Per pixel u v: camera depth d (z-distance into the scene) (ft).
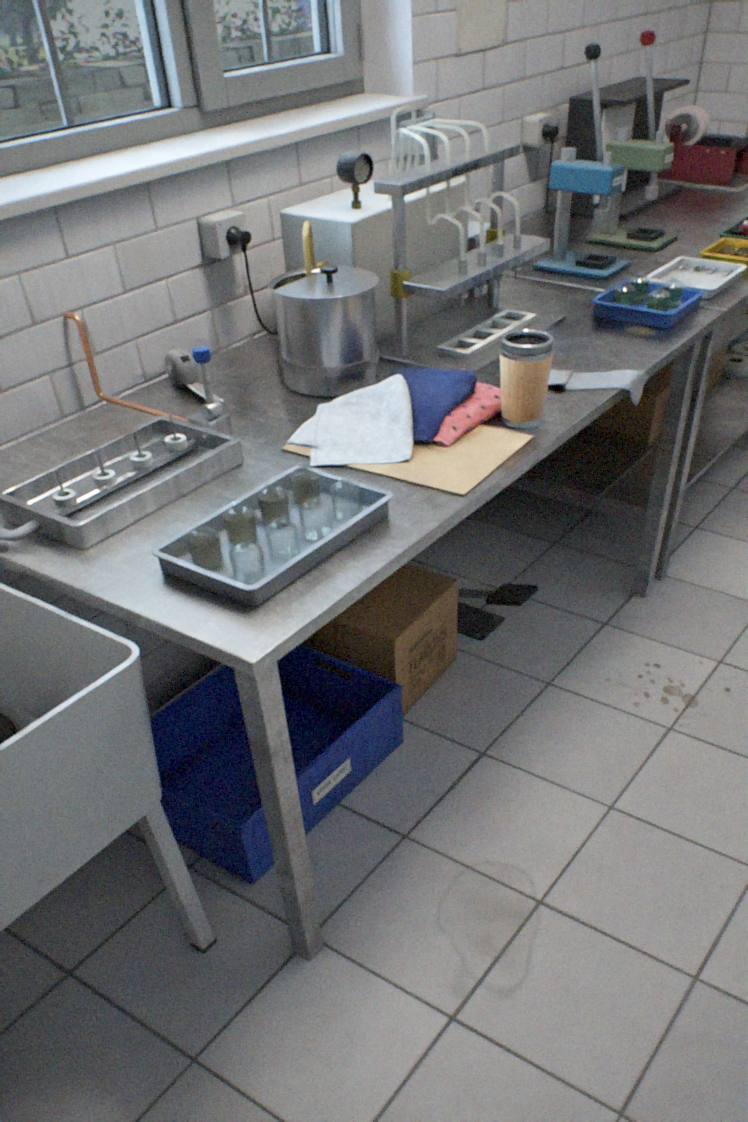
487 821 6.640
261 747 4.445
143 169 5.443
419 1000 5.577
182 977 5.736
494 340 6.436
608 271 7.634
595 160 8.792
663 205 9.367
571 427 5.531
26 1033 5.474
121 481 4.963
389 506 4.836
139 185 5.562
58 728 3.888
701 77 11.031
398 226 5.762
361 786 6.937
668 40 10.090
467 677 7.878
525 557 9.289
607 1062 5.245
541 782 6.920
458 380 5.543
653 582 8.891
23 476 5.203
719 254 7.892
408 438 5.258
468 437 5.406
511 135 8.438
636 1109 5.037
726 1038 5.336
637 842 6.458
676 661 7.968
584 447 9.495
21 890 4.179
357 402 5.551
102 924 6.052
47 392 5.621
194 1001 5.607
